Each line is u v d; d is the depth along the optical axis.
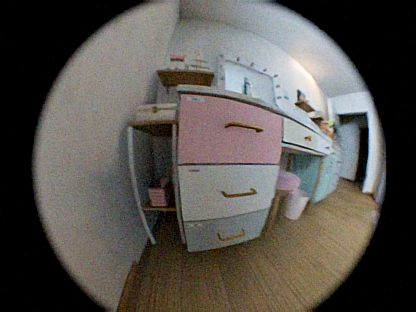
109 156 0.234
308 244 0.313
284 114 0.257
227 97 0.219
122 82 0.211
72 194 0.088
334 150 0.576
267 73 0.640
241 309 0.109
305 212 0.627
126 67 0.191
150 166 0.605
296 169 0.897
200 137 0.228
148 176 0.569
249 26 0.397
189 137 0.223
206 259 0.362
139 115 0.307
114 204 0.243
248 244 0.444
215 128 0.231
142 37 0.156
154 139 0.638
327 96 1.024
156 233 0.496
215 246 0.322
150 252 0.351
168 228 0.561
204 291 0.199
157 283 0.201
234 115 0.233
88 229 0.109
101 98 0.148
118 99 0.225
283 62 0.673
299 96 0.725
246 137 0.252
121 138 0.293
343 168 1.519
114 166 0.262
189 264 0.327
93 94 0.113
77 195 0.102
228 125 0.213
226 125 0.222
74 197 0.092
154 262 0.300
